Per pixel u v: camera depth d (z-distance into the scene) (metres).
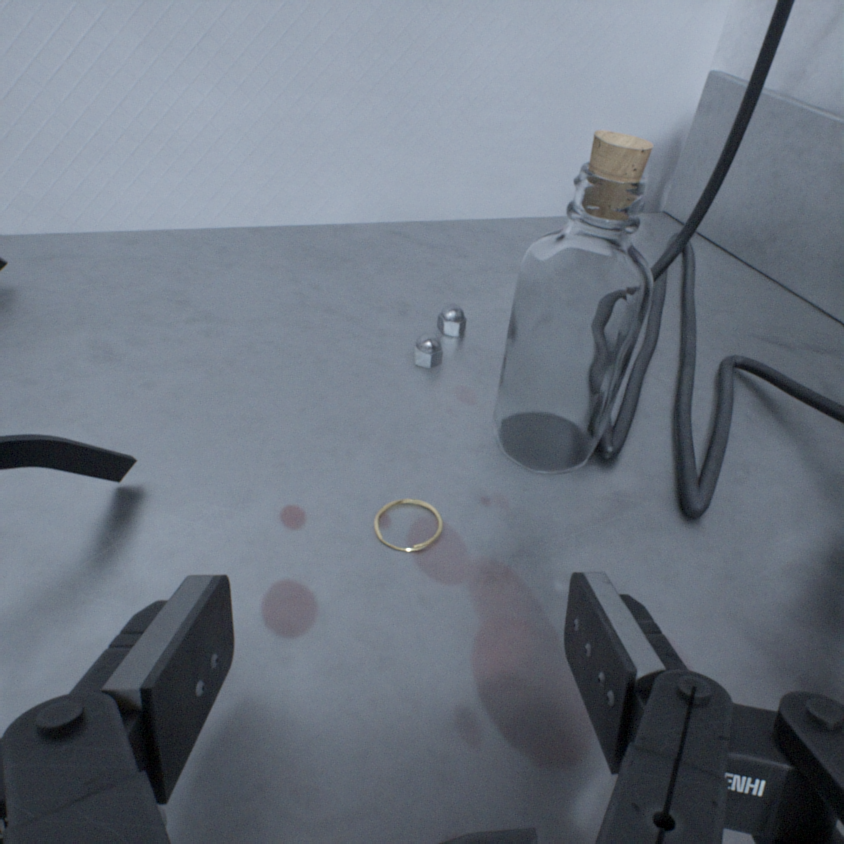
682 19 0.387
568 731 0.137
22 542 0.149
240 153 0.316
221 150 0.311
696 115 0.390
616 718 0.102
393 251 0.309
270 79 0.301
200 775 0.118
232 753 0.122
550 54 0.360
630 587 0.171
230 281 0.260
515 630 0.154
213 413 0.196
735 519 0.200
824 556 0.194
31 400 0.187
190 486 0.172
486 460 0.201
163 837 0.057
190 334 0.226
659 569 0.178
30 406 0.185
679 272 0.353
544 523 0.184
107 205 0.303
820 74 0.356
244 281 0.262
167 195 0.313
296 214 0.351
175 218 0.322
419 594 0.157
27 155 0.276
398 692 0.137
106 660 0.096
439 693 0.138
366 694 0.135
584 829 0.122
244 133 0.311
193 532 0.160
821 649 0.166
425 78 0.336
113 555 0.151
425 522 0.176
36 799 0.066
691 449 0.214
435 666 0.143
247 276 0.265
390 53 0.319
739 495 0.210
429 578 0.162
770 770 0.086
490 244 0.337
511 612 0.158
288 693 0.133
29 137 0.272
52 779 0.068
